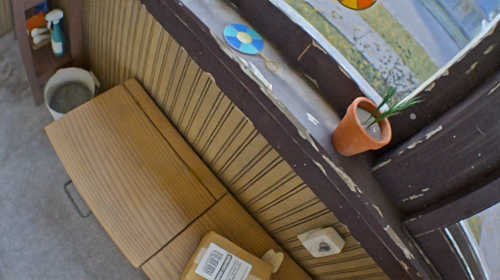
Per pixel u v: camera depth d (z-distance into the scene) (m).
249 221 0.823
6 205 0.810
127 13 0.753
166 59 0.737
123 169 0.735
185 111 0.804
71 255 0.887
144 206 0.713
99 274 0.908
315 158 0.475
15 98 1.039
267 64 0.503
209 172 0.848
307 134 0.465
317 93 0.524
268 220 0.816
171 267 0.662
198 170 0.836
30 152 0.985
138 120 0.826
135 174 0.744
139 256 0.639
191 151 0.856
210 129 0.760
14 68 1.092
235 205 0.831
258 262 0.679
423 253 0.437
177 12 0.512
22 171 0.926
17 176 0.902
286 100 0.478
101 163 0.712
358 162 0.482
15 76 1.080
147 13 0.686
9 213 0.804
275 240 0.848
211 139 0.783
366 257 0.605
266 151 0.652
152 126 0.838
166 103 0.855
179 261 0.679
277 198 0.728
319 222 0.657
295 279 0.784
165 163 0.801
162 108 0.898
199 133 0.813
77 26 0.959
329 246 0.608
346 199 0.482
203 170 0.843
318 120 0.488
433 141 0.368
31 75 0.915
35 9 1.102
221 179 0.865
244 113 0.603
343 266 0.686
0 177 0.844
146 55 0.800
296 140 0.484
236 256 0.664
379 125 0.455
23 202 0.870
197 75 0.678
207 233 0.709
